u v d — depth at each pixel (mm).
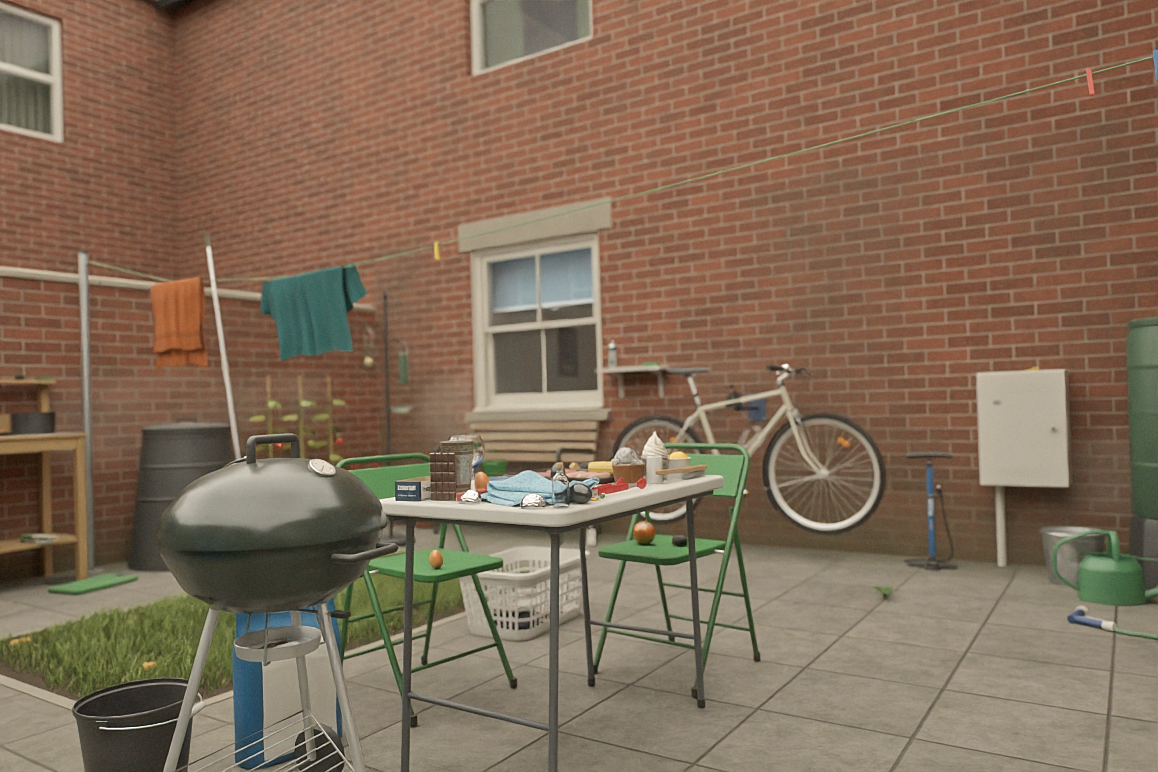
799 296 5236
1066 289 4433
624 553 2793
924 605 3752
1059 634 3252
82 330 5101
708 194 5575
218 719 2610
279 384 6503
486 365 6776
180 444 5180
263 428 6372
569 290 6548
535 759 2251
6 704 2803
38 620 3947
